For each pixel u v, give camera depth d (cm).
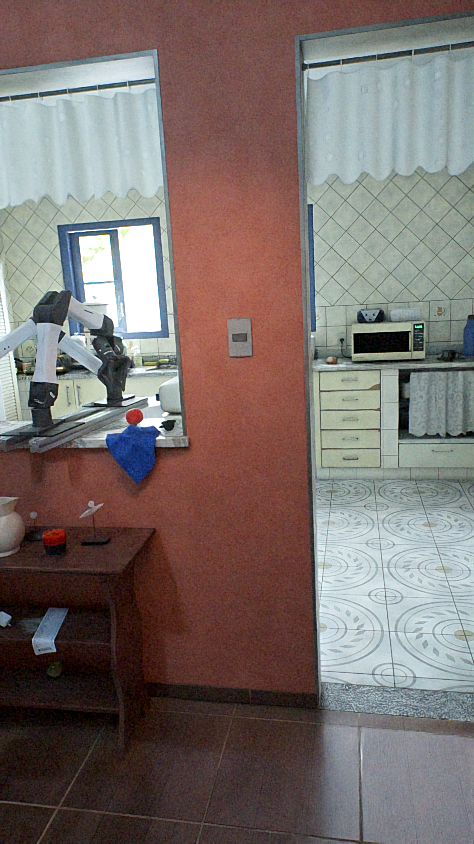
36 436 190.0
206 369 191.5
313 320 497.0
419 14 159.8
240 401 191.7
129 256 786.1
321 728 201.7
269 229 178.5
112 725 208.8
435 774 180.7
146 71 186.1
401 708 209.1
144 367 505.2
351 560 324.2
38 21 177.8
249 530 200.9
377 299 482.7
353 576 306.0
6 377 466.5
